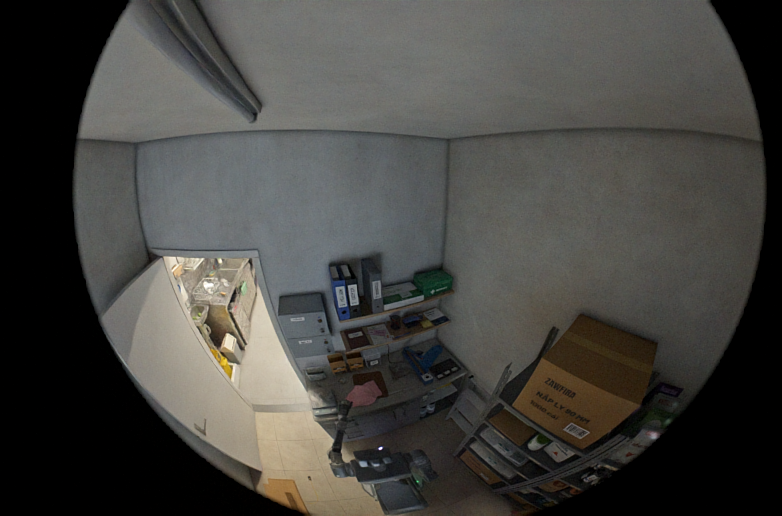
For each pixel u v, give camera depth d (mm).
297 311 1014
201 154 798
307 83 435
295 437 776
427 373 1297
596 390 283
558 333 786
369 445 926
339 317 1104
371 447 904
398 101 642
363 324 1443
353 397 1025
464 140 1459
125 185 372
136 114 206
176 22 64
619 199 604
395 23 235
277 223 1096
